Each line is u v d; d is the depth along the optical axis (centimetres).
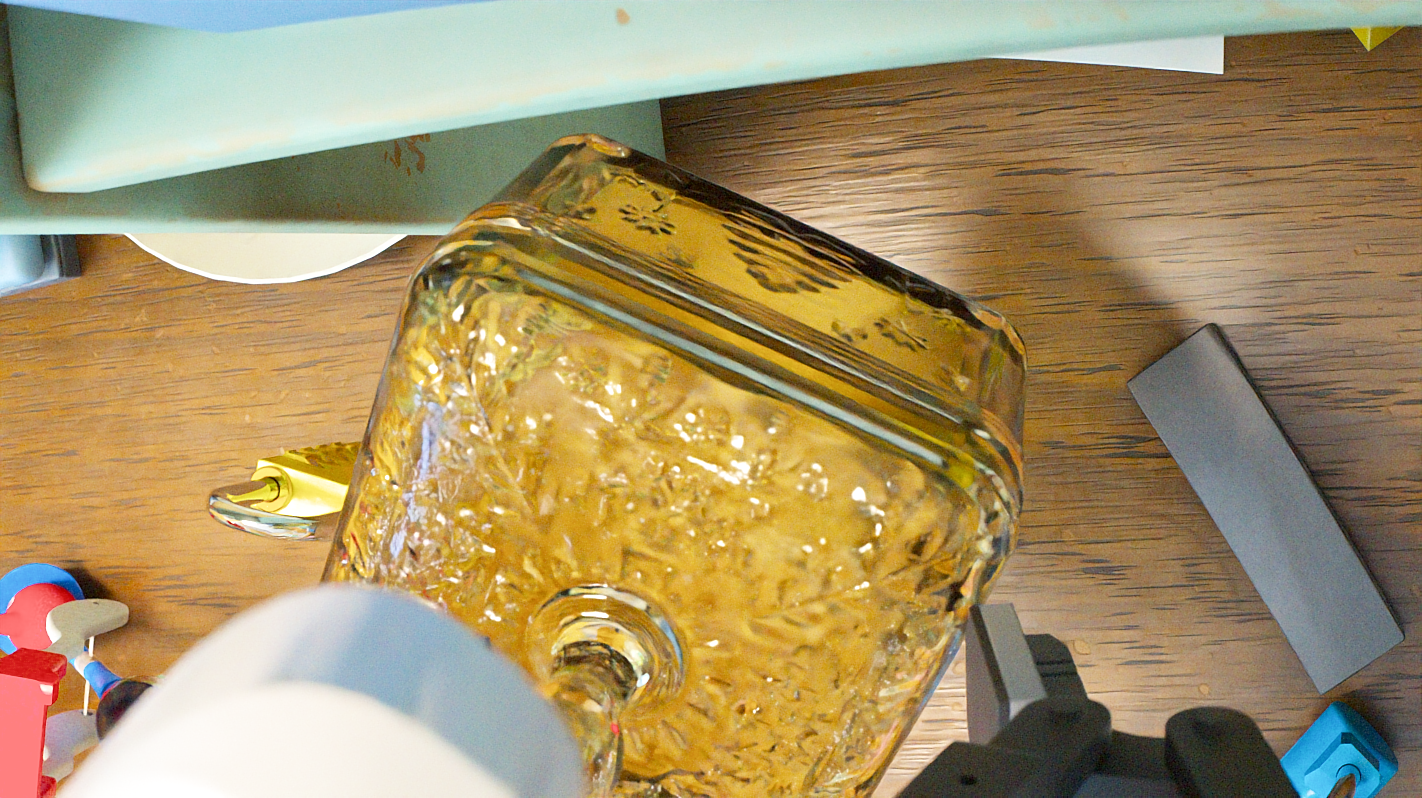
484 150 41.0
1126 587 47.0
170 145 26.1
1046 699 24.0
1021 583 48.4
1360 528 43.8
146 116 26.2
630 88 23.1
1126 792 22.8
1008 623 26.6
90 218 29.1
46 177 27.2
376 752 9.8
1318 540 43.5
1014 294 47.2
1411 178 41.7
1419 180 41.6
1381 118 41.8
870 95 48.1
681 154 50.8
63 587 61.4
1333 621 43.6
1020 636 26.1
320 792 9.7
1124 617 47.2
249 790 9.7
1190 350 44.4
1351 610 43.3
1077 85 45.5
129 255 59.6
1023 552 48.2
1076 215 46.1
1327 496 44.1
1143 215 45.3
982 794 20.9
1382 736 44.3
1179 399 44.7
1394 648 43.8
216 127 25.7
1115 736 23.8
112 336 60.4
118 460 61.0
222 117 25.6
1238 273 44.3
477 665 11.0
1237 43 43.3
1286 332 44.0
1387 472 43.3
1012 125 46.5
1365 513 43.7
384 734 9.9
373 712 9.9
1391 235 42.2
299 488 51.8
